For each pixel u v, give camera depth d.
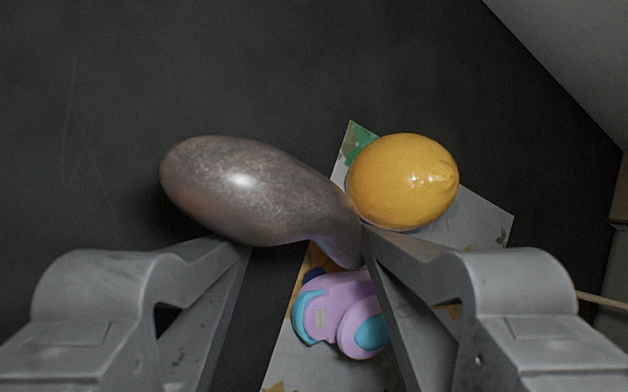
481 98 0.309
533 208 0.362
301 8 0.216
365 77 0.244
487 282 0.060
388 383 0.270
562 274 0.062
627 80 0.333
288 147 0.217
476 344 0.059
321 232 0.108
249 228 0.089
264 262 0.214
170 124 0.182
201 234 0.194
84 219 0.166
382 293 0.110
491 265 0.062
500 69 0.320
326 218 0.103
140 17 0.172
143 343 0.059
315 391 0.237
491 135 0.319
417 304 0.103
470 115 0.302
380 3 0.246
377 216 0.191
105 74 0.167
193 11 0.185
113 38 0.167
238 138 0.091
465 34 0.293
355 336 0.181
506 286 0.060
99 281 0.058
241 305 0.208
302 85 0.219
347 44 0.234
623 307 0.265
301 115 0.220
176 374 0.085
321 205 0.099
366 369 0.259
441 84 0.282
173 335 0.093
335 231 0.114
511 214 0.342
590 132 0.414
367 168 0.188
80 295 0.057
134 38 0.172
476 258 0.064
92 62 0.164
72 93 0.161
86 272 0.059
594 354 0.051
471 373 0.061
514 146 0.338
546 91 0.361
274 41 0.208
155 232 0.182
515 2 0.290
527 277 0.061
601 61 0.321
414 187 0.171
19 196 0.153
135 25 0.172
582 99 0.383
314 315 0.204
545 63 0.347
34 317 0.057
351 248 0.133
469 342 0.062
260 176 0.085
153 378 0.062
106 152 0.169
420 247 0.094
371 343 0.181
